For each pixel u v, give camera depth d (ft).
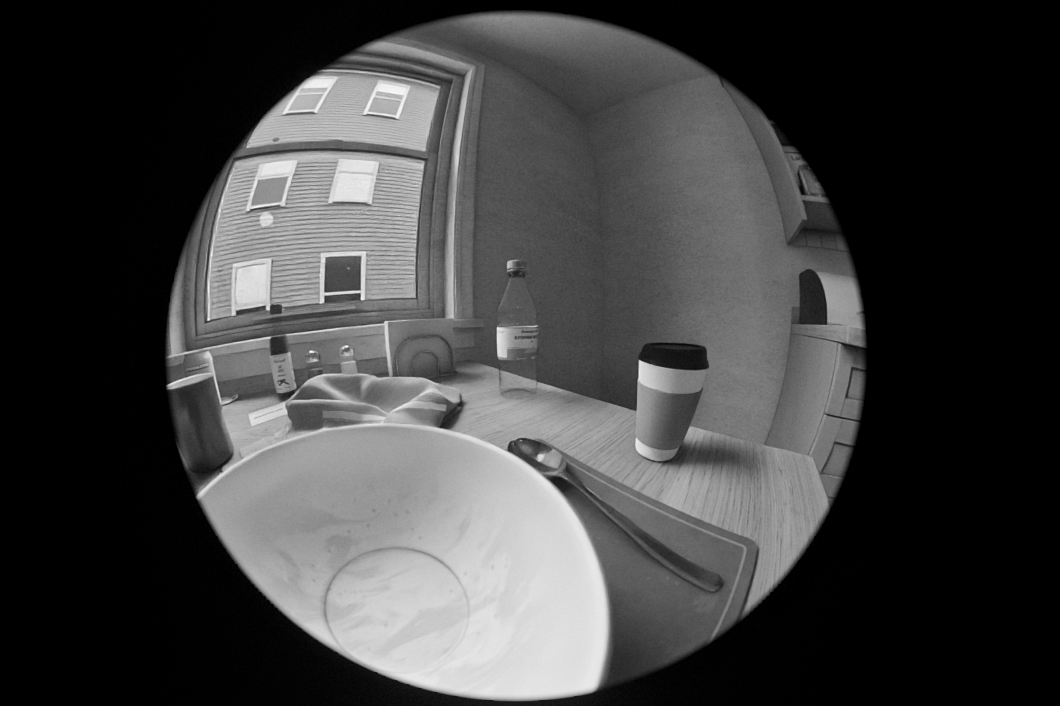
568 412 0.953
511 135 2.059
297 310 1.316
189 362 0.313
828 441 0.455
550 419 0.893
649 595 0.170
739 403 2.110
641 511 0.360
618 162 2.855
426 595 0.182
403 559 0.239
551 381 3.117
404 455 0.343
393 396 0.927
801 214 0.662
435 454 0.341
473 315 2.160
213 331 0.757
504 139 2.016
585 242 3.237
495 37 0.966
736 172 1.432
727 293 2.125
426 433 0.344
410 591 0.182
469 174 1.838
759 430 1.828
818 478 0.183
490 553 0.237
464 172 1.810
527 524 0.228
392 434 0.342
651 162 2.409
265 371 1.022
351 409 0.737
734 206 1.682
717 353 2.362
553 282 2.879
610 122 2.611
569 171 2.820
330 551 0.189
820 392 0.640
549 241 2.737
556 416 0.919
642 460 0.567
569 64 1.516
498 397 1.153
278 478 0.194
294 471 0.225
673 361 0.467
